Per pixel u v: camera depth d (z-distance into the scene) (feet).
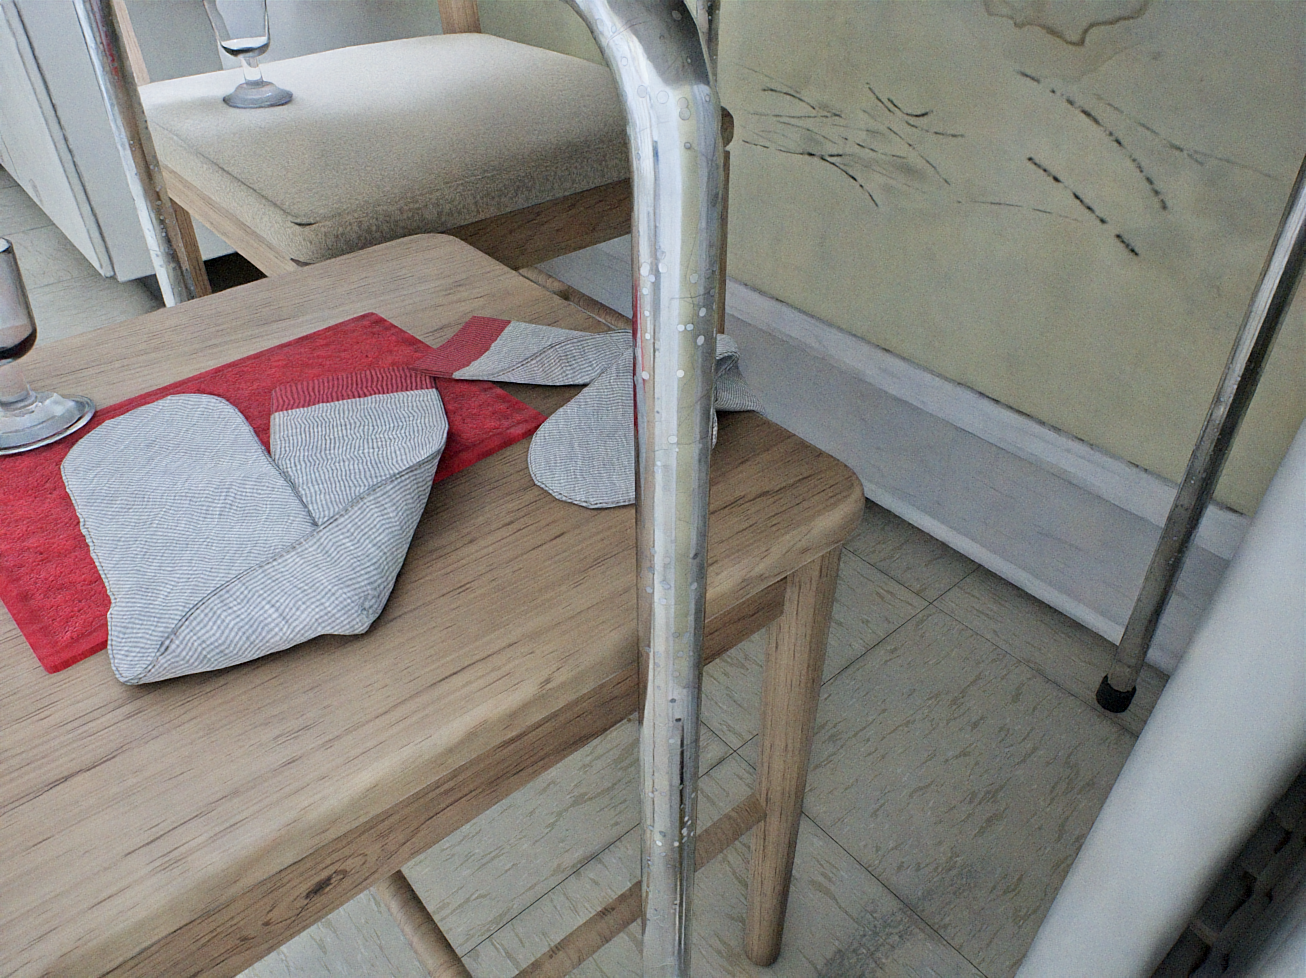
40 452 1.500
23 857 0.951
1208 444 2.374
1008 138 2.845
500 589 1.266
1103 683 2.963
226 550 1.291
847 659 3.150
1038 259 2.927
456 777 1.187
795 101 3.410
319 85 3.013
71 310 5.219
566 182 2.549
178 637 1.085
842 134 3.308
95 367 1.744
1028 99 2.750
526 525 1.375
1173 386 2.759
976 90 2.862
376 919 2.432
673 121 0.745
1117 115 2.579
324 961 2.345
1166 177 2.545
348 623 1.158
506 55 3.278
